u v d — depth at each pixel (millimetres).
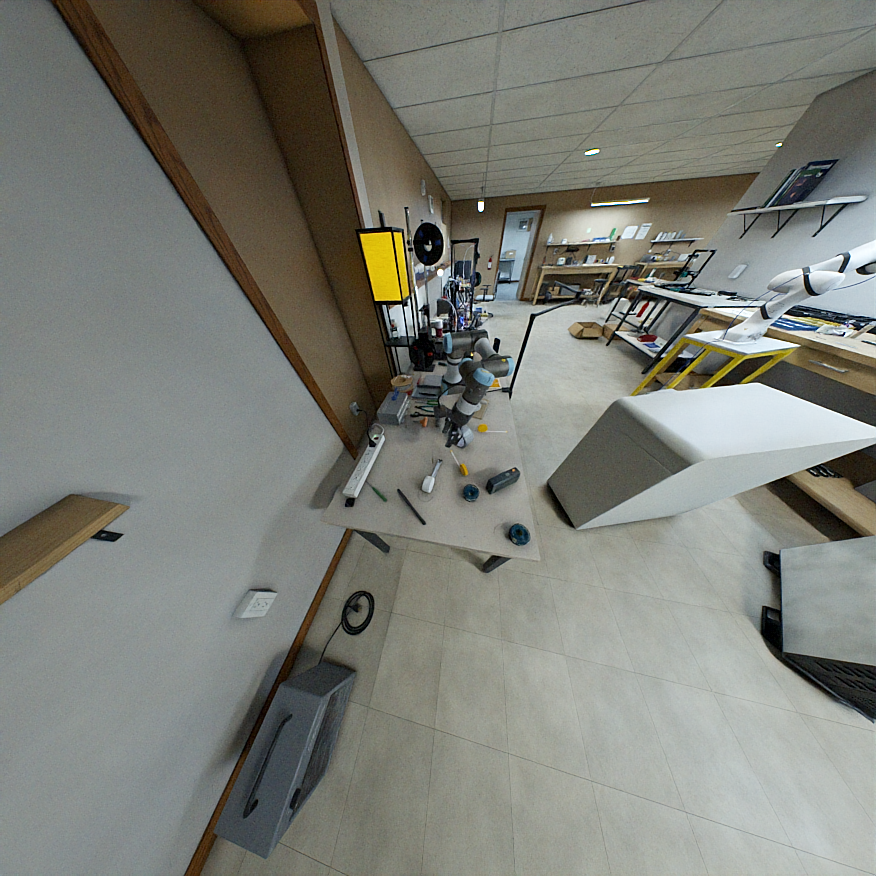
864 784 650
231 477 587
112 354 372
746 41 1199
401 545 1231
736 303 1938
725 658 853
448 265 4462
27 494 310
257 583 697
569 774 682
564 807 643
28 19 281
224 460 565
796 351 1295
